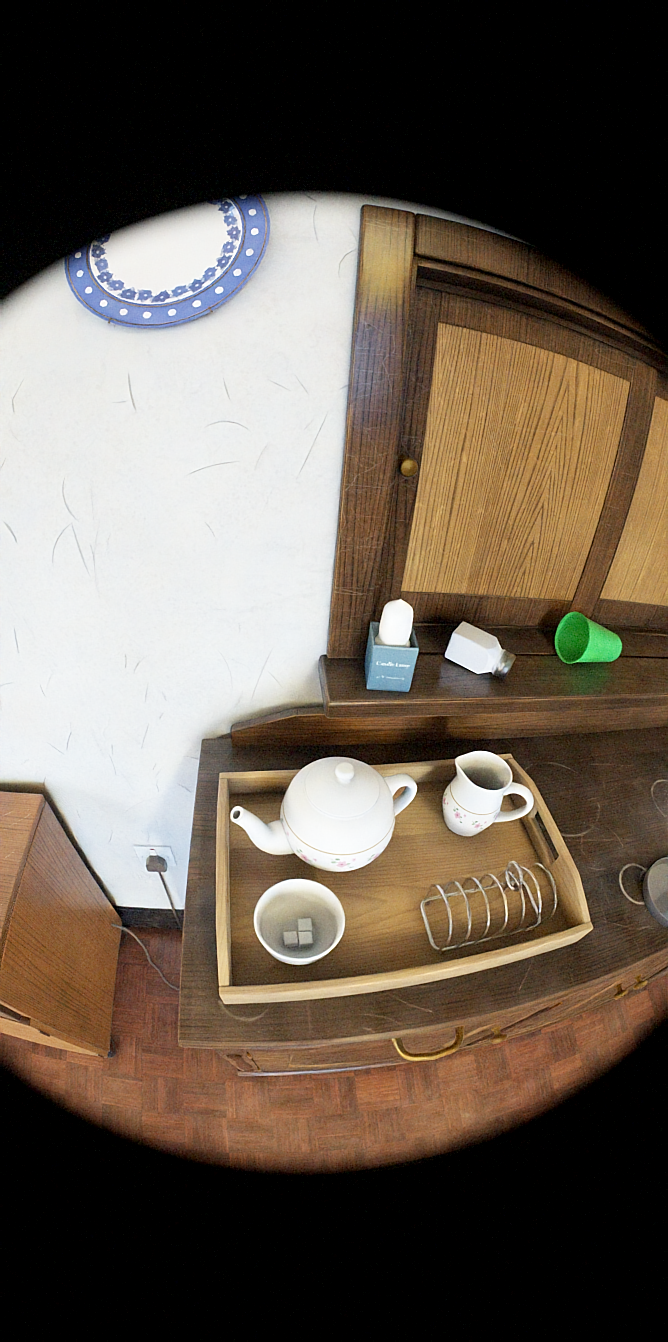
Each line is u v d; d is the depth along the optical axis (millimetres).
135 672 659
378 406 442
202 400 436
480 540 661
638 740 761
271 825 526
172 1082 880
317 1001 425
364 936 481
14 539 506
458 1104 843
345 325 393
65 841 853
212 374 419
